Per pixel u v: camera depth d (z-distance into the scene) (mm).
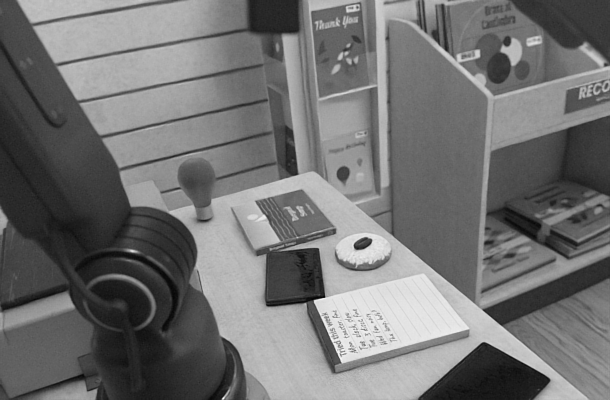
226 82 1495
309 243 761
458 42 1457
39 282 566
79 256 337
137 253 334
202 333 389
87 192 321
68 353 556
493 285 1686
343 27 1132
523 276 1737
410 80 1589
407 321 586
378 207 1901
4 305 541
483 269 1739
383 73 1236
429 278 665
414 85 1577
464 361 533
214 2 1398
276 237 764
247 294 673
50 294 557
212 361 393
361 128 1261
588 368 1599
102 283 332
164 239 357
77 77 1338
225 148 1573
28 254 619
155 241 350
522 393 492
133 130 1458
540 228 1889
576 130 2068
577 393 495
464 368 524
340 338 573
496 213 2111
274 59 1242
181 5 1368
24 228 320
